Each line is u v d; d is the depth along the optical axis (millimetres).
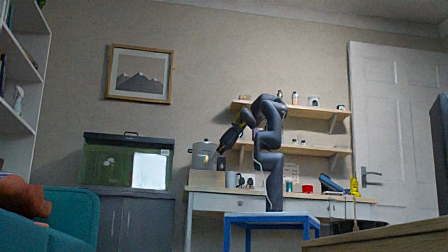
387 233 944
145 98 3111
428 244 808
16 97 2402
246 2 3443
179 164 3063
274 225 2312
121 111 3087
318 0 3409
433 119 916
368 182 3119
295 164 3213
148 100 3111
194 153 2841
